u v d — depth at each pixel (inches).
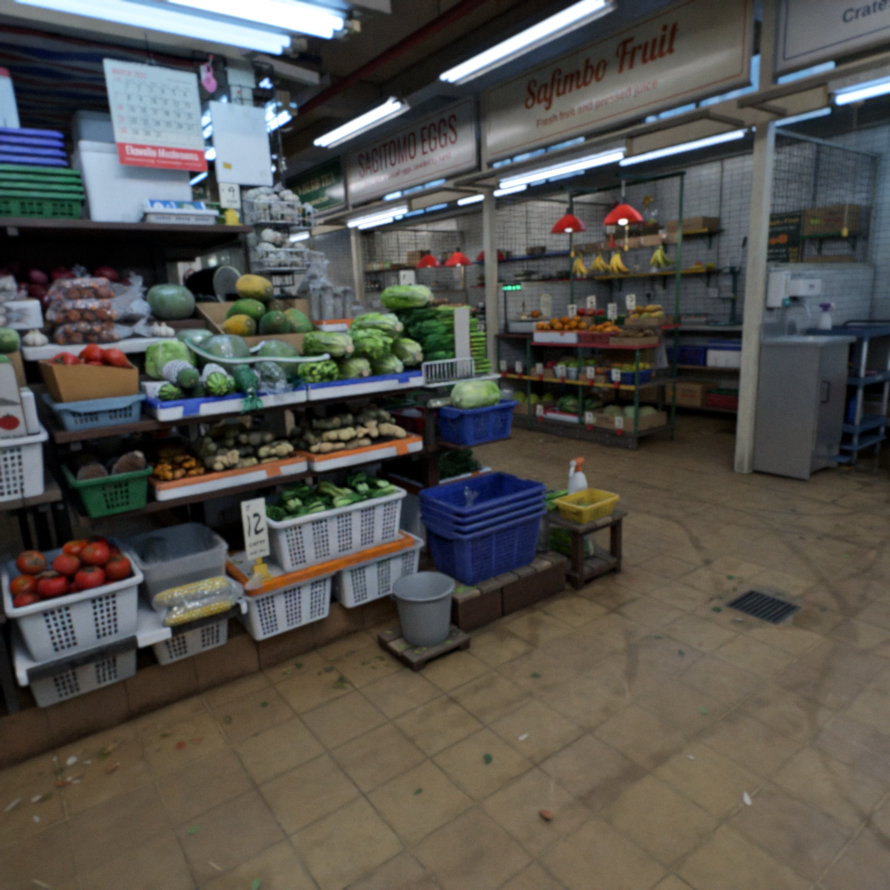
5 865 55.36
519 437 214.90
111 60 92.34
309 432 86.04
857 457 164.01
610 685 76.87
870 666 78.31
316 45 145.03
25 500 62.88
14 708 66.87
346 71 240.29
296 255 97.18
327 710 74.56
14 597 66.89
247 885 52.38
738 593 98.50
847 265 180.18
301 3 77.01
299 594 84.79
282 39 85.56
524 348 241.31
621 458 181.74
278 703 76.30
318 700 76.53
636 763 63.97
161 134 88.59
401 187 258.76
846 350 153.02
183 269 349.93
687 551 115.16
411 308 97.48
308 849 55.59
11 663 76.79
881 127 181.13
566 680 78.27
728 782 60.97
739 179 215.82
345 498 84.24
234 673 81.29
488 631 90.61
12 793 63.74
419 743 68.29
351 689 78.42
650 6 197.05
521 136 201.38
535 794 60.58
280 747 68.65
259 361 77.20
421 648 83.68
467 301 344.06
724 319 227.77
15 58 89.75
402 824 57.79
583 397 222.73
